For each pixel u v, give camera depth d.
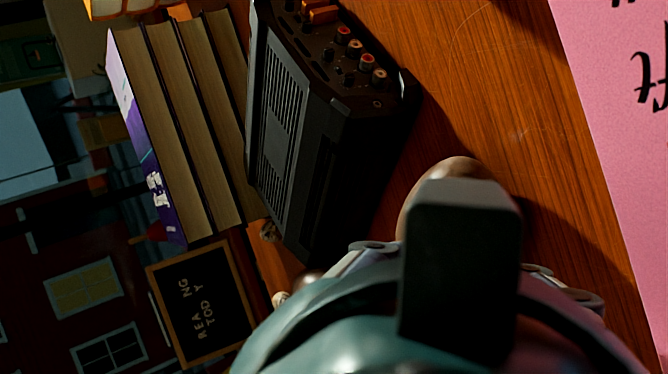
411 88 0.300
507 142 0.258
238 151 0.526
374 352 0.062
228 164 0.519
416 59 0.299
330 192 0.348
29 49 1.977
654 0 0.125
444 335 0.064
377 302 0.079
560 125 0.227
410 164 0.339
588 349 0.068
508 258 0.061
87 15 1.959
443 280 0.063
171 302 1.846
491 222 0.061
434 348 0.062
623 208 0.152
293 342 0.078
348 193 0.355
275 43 0.328
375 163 0.334
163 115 0.497
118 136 2.053
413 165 0.337
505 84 0.247
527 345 0.064
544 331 0.070
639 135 0.140
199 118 0.510
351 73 0.305
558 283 0.154
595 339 0.068
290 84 0.330
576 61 0.150
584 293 0.140
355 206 0.370
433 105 0.299
